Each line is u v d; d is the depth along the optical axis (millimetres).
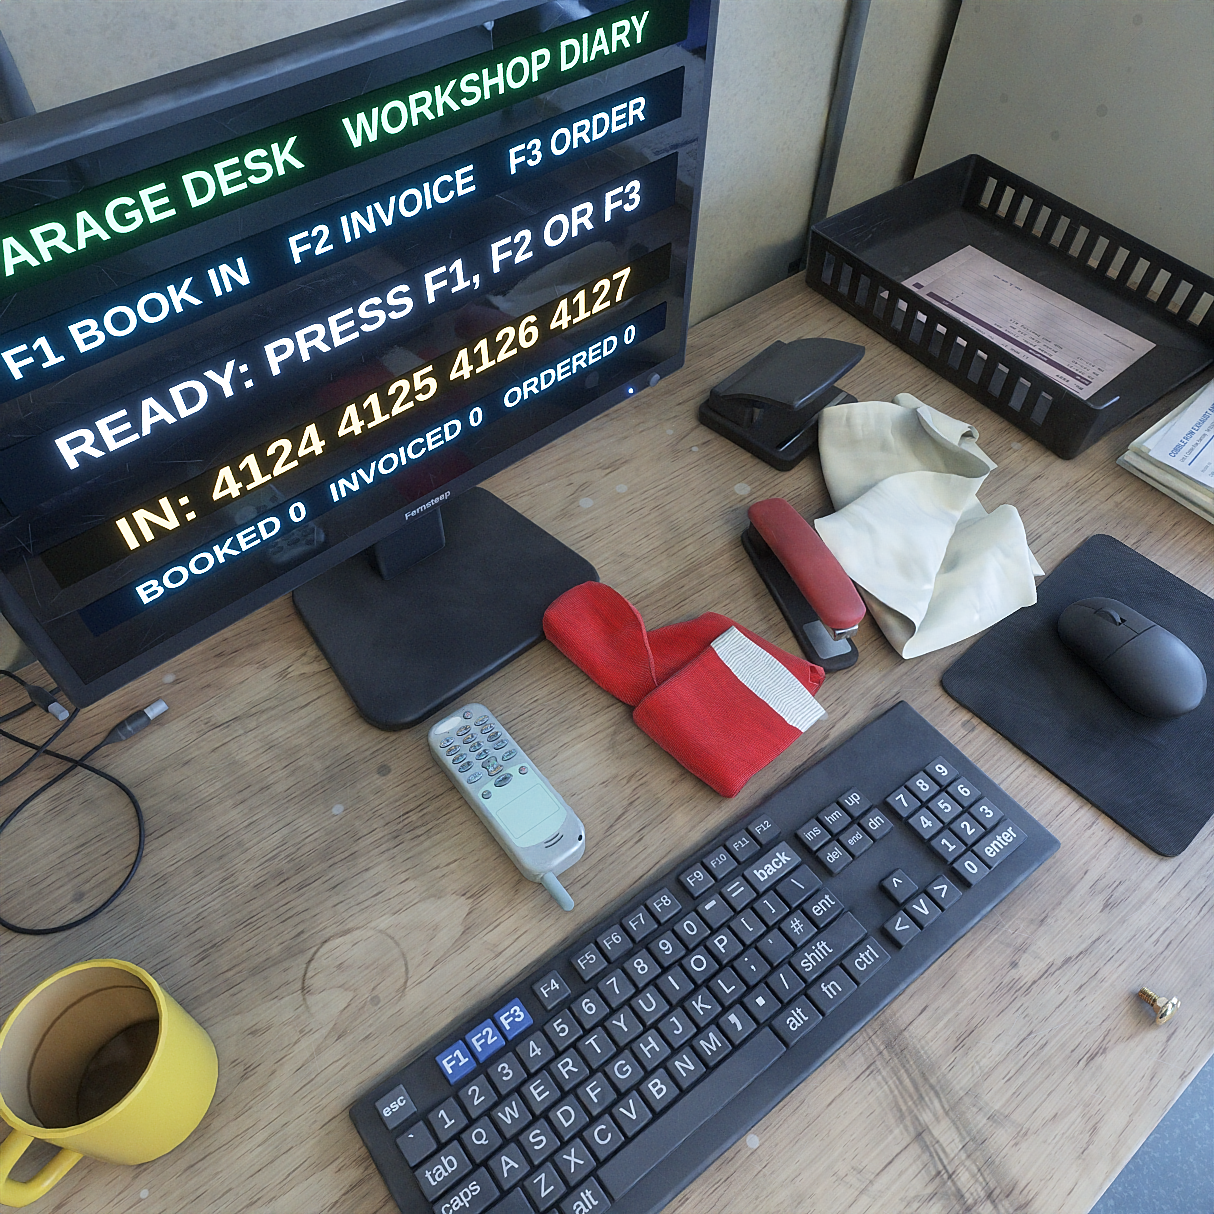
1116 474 864
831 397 897
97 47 610
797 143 1100
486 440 673
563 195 583
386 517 654
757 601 769
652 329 722
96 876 623
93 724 691
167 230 437
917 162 1280
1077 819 659
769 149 1076
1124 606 730
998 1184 527
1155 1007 577
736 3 916
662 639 729
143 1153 508
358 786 665
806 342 881
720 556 797
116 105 398
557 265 616
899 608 719
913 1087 555
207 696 707
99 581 529
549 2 497
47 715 695
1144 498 847
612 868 632
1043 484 855
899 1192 524
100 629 548
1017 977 594
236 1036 566
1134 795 667
